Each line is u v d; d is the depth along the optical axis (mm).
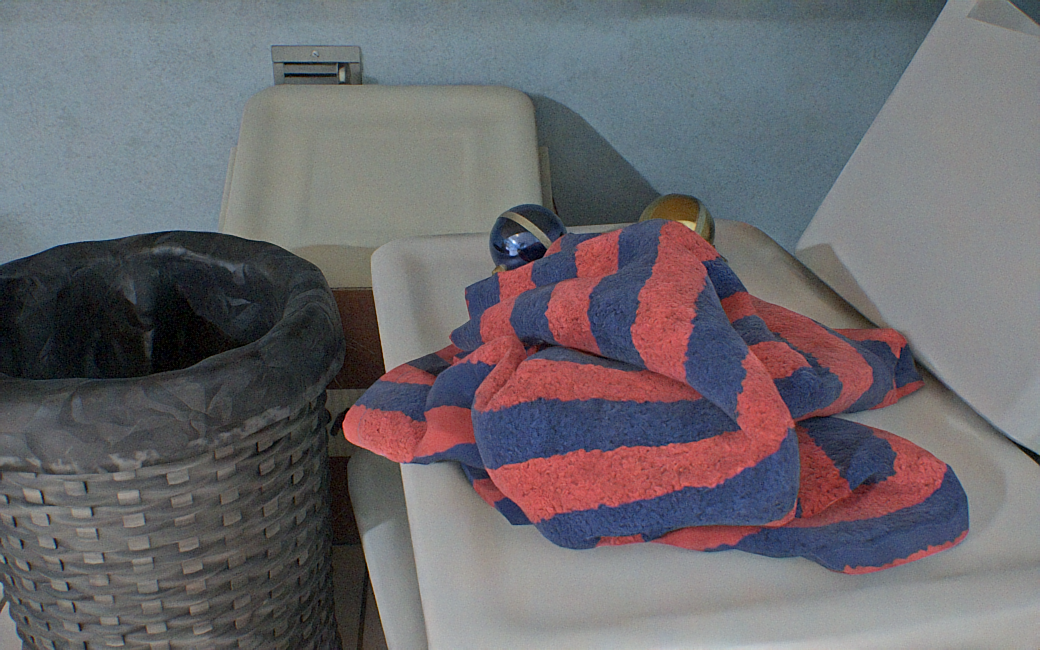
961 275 492
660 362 401
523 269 498
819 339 463
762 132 1027
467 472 425
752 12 971
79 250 705
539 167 901
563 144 1018
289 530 646
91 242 714
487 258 657
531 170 895
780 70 999
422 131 925
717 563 383
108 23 937
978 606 356
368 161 902
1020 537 399
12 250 1032
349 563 903
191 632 622
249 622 643
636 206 1054
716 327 401
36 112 970
